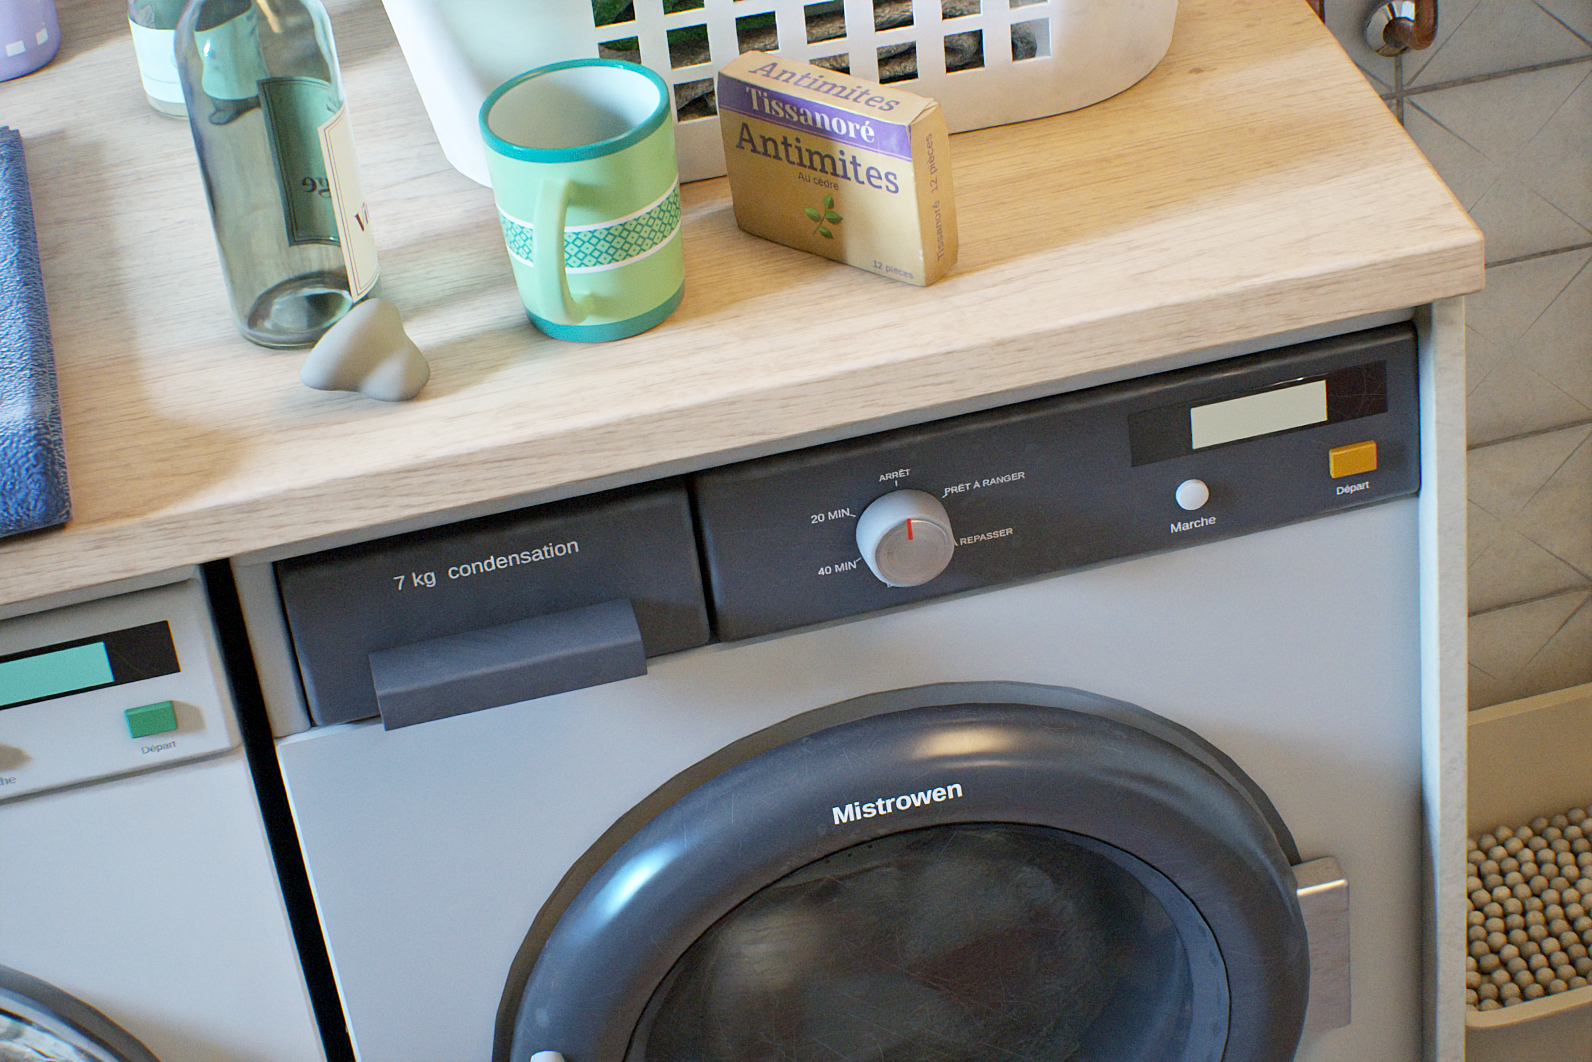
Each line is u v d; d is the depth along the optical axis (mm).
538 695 1786
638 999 1904
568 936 1893
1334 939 2005
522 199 1705
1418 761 1987
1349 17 2417
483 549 1774
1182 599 1889
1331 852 2009
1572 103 2492
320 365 1701
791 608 1832
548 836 1886
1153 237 1772
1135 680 1912
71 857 1830
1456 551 1879
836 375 1709
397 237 1852
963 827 1908
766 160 1777
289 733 1821
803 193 1773
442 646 1791
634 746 1866
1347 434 1847
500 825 1876
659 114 1699
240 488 1680
